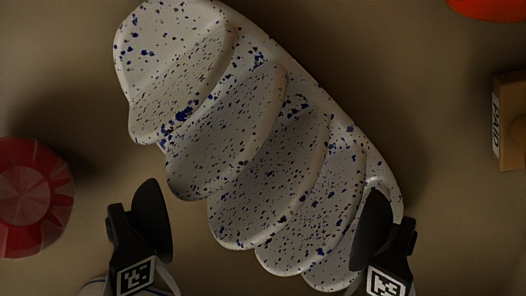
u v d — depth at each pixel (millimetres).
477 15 206
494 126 295
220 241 251
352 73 287
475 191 331
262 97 242
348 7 267
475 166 321
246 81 265
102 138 307
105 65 283
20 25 269
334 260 283
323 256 247
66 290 379
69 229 346
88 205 334
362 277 219
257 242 232
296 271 252
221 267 364
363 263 233
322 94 271
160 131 220
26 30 270
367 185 302
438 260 364
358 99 295
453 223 345
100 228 345
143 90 266
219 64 225
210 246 353
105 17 268
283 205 232
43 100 293
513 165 299
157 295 367
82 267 365
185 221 341
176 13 249
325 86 291
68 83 288
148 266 210
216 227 262
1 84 287
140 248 207
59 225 276
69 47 276
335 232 248
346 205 255
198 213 338
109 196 330
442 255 361
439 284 377
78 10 265
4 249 259
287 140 270
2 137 276
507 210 340
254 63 265
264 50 258
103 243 352
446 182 327
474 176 325
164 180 324
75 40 274
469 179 326
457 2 204
